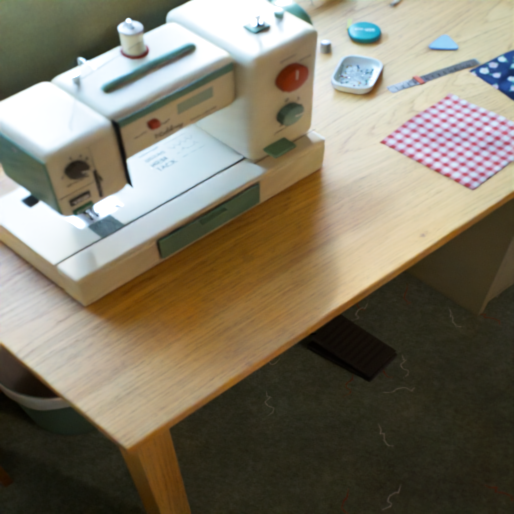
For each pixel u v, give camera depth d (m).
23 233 1.194
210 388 1.145
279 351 1.189
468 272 1.951
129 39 1.069
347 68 1.479
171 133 1.128
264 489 1.818
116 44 1.678
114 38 1.663
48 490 1.815
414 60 1.494
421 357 1.994
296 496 1.810
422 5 1.575
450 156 1.372
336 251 1.270
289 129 1.252
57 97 1.052
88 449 1.866
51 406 1.690
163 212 1.215
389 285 2.103
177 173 1.255
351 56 1.476
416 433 1.890
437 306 2.071
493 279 1.906
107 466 1.845
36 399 1.662
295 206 1.316
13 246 1.241
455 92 1.452
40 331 1.192
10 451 1.863
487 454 1.864
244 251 1.269
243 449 1.867
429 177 1.349
